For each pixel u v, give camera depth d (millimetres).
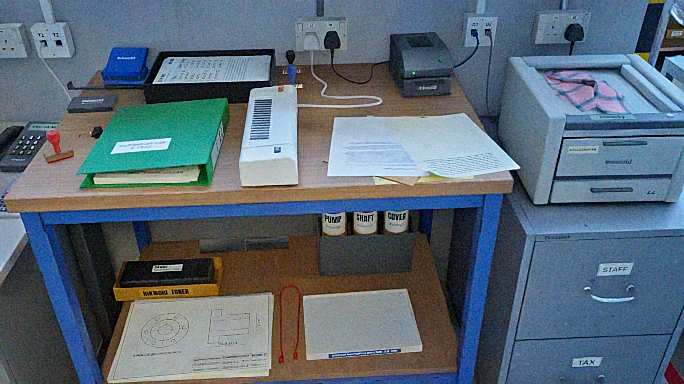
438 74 1580
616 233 1430
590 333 1612
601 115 1407
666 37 3920
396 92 1640
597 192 1471
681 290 1543
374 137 1412
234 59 1727
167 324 1753
